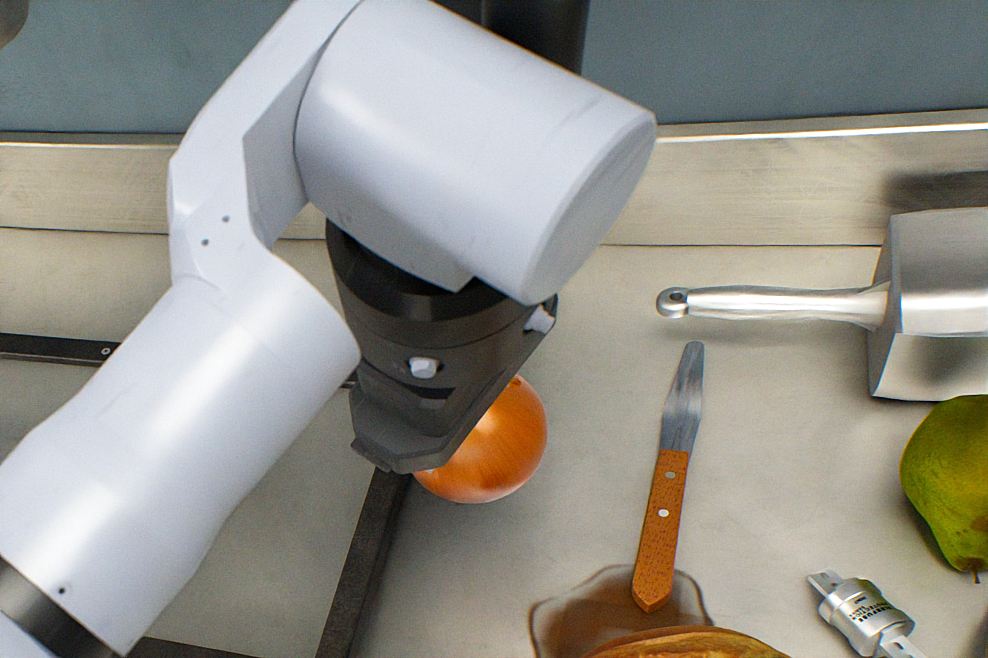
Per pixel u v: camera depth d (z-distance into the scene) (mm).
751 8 766
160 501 364
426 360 488
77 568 357
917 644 667
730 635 615
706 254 875
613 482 773
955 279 786
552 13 396
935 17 743
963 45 751
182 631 780
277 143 410
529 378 843
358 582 735
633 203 869
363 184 405
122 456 363
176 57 922
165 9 893
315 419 868
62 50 953
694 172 836
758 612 697
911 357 719
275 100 393
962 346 704
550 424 814
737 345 818
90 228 1066
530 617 727
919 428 691
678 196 854
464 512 786
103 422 368
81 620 360
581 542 751
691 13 778
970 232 763
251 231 379
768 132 803
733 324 830
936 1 737
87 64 955
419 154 384
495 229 377
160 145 967
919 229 768
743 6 766
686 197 853
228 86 398
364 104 391
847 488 733
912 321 793
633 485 768
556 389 831
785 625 689
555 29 403
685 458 759
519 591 740
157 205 1017
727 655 603
